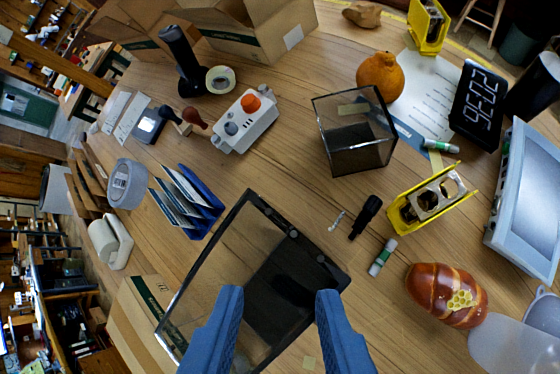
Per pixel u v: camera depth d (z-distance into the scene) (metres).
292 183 0.289
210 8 0.151
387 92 0.203
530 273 0.177
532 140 0.142
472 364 0.216
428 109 0.222
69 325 1.467
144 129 0.369
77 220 0.512
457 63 0.193
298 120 0.282
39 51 0.430
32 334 1.224
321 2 0.252
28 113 2.576
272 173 0.297
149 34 0.250
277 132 0.293
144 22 0.218
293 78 0.281
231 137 0.278
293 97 0.283
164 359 0.267
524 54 0.488
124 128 0.418
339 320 0.087
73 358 1.258
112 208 0.429
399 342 0.252
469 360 0.218
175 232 0.356
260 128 0.283
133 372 0.299
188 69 0.265
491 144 0.171
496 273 0.206
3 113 1.894
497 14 0.415
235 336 0.090
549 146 0.131
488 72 0.154
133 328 0.286
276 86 0.290
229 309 0.091
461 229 0.222
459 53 0.187
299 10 0.211
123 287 0.292
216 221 0.328
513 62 0.604
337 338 0.078
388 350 0.256
